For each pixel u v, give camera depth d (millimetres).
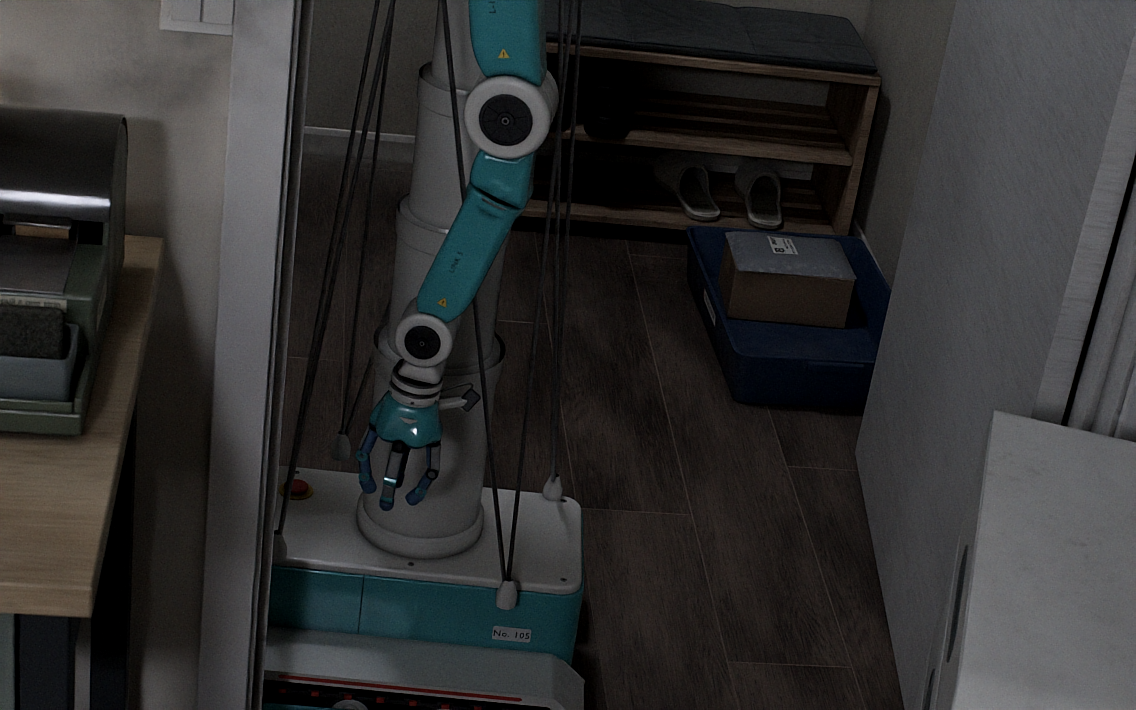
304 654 2691
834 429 3719
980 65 3021
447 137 2483
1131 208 2358
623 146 4545
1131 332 2332
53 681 1626
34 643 1606
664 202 4369
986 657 1621
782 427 3697
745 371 3709
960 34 3186
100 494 1664
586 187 4397
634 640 3057
